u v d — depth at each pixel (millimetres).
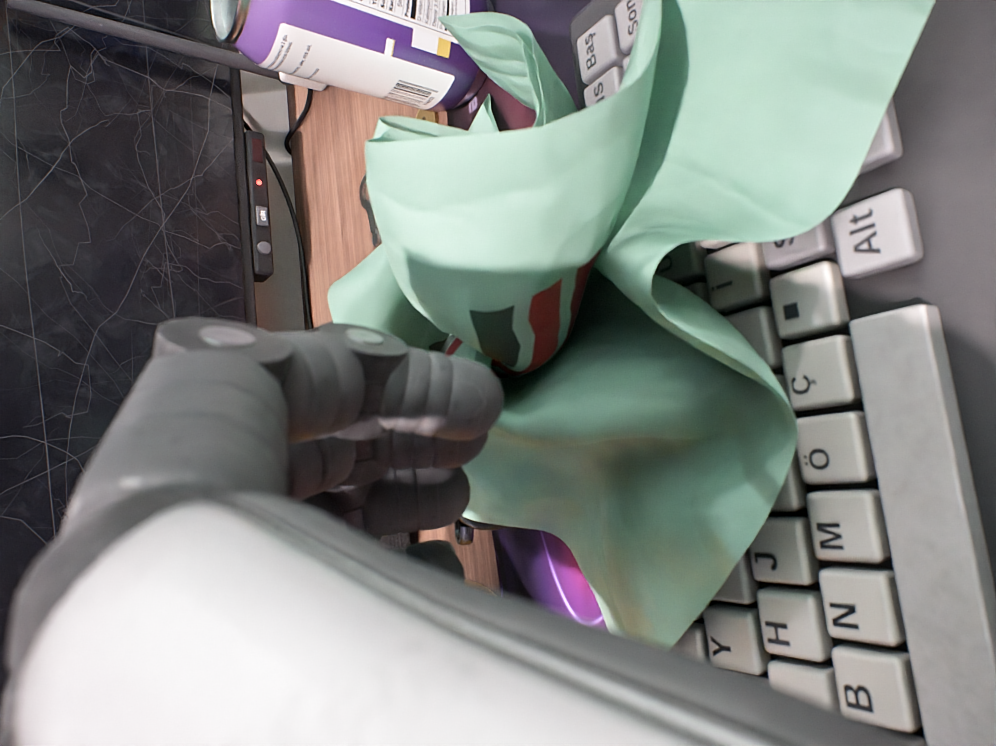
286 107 585
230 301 448
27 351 373
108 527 53
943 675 141
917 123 150
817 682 164
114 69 427
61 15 397
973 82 141
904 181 153
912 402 145
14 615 52
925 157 149
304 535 51
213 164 457
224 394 81
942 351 145
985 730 135
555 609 283
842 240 157
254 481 68
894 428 148
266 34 258
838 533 159
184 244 436
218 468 65
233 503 53
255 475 69
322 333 120
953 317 145
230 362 91
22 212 382
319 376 110
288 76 463
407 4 274
